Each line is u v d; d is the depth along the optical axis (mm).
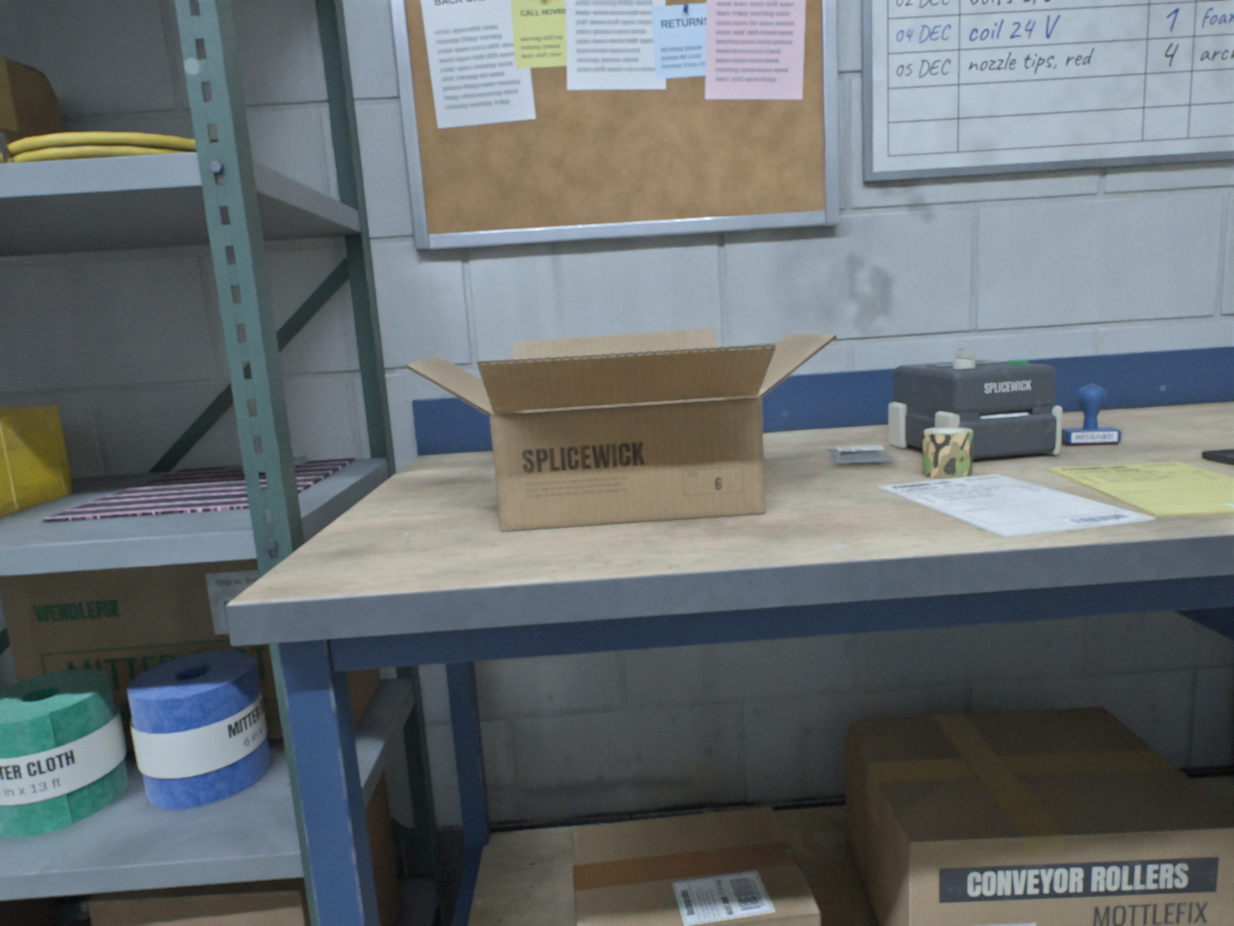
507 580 617
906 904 982
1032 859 954
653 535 719
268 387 811
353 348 1266
